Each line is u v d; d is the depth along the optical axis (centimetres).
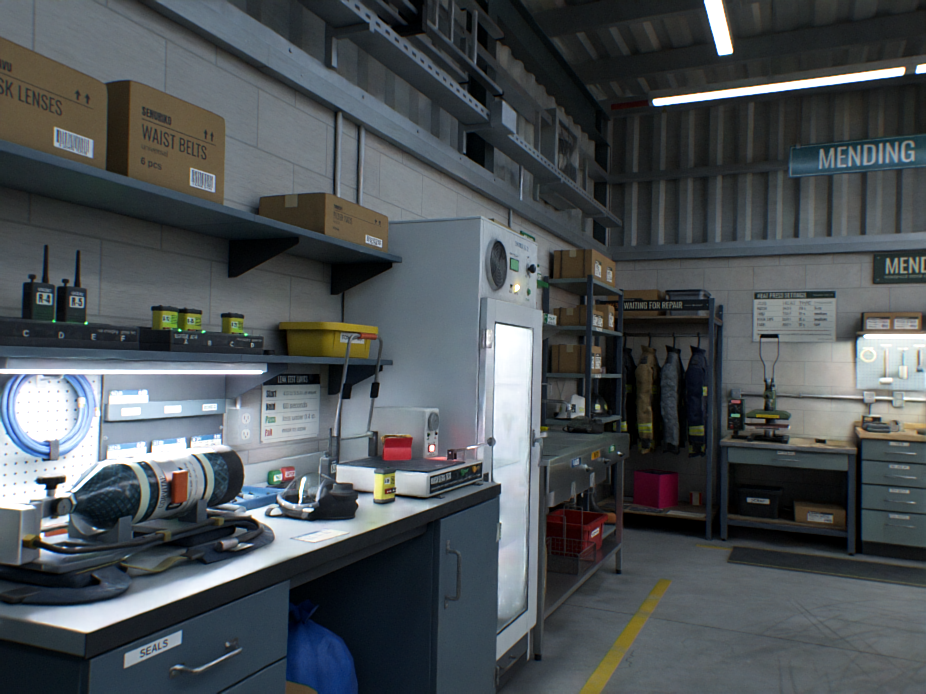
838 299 642.7
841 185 657.3
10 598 129.5
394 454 263.6
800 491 649.6
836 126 660.4
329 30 300.4
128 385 212.2
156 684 130.2
